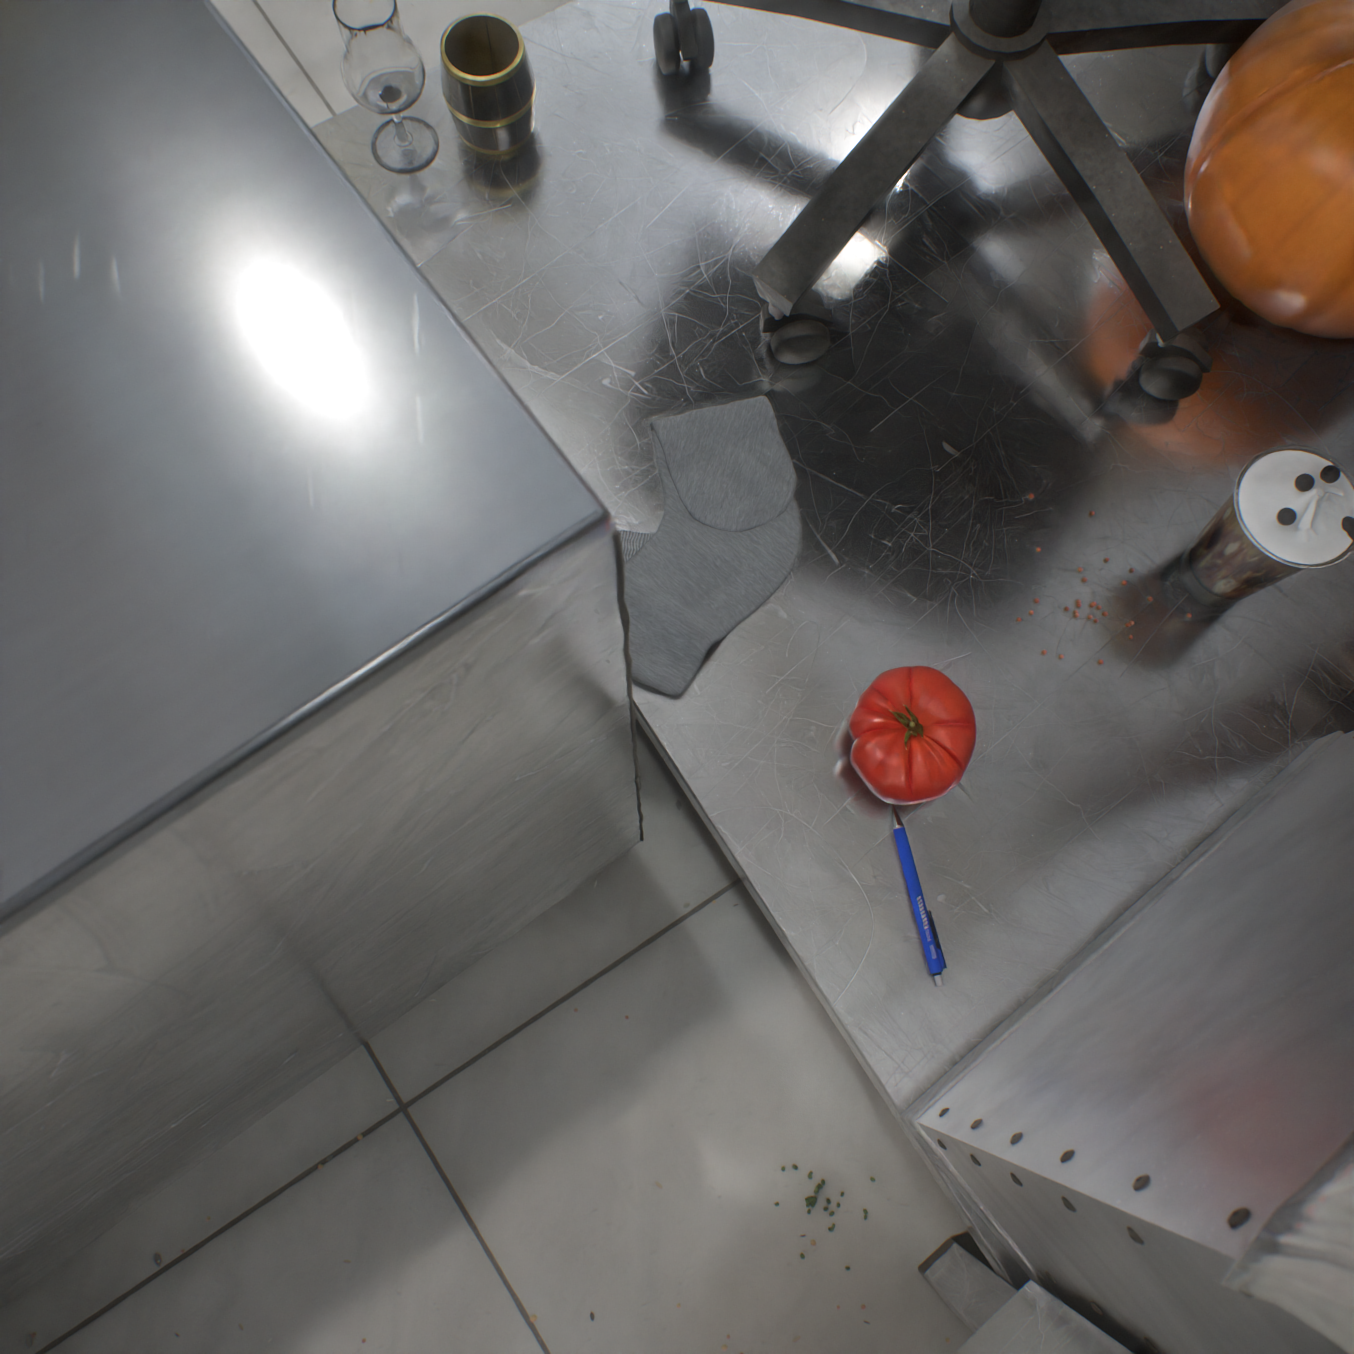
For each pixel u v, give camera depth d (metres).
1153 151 1.101
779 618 0.972
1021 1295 0.808
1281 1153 0.417
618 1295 1.008
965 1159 0.759
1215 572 0.932
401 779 0.429
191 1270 1.000
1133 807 0.944
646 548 0.975
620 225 1.059
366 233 0.348
